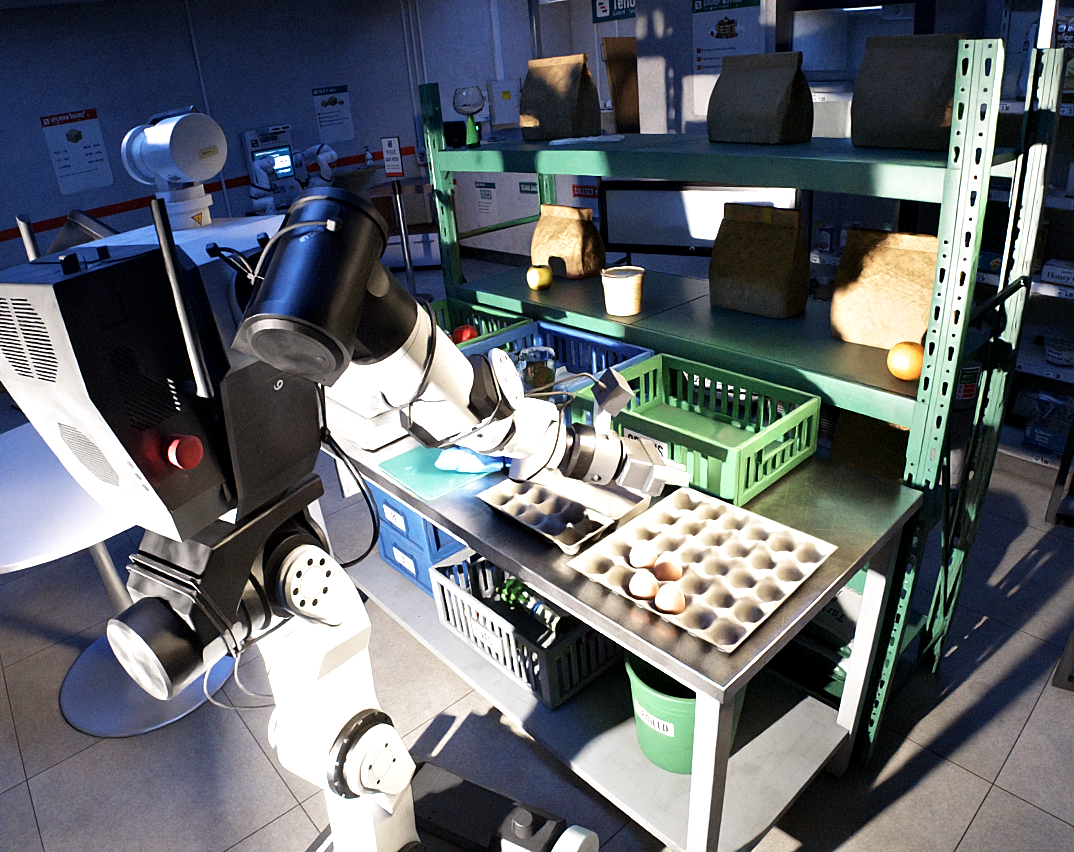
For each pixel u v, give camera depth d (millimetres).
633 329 1674
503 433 877
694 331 1616
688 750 1410
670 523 1220
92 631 2304
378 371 687
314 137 6202
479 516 1304
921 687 1826
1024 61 2250
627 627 1011
